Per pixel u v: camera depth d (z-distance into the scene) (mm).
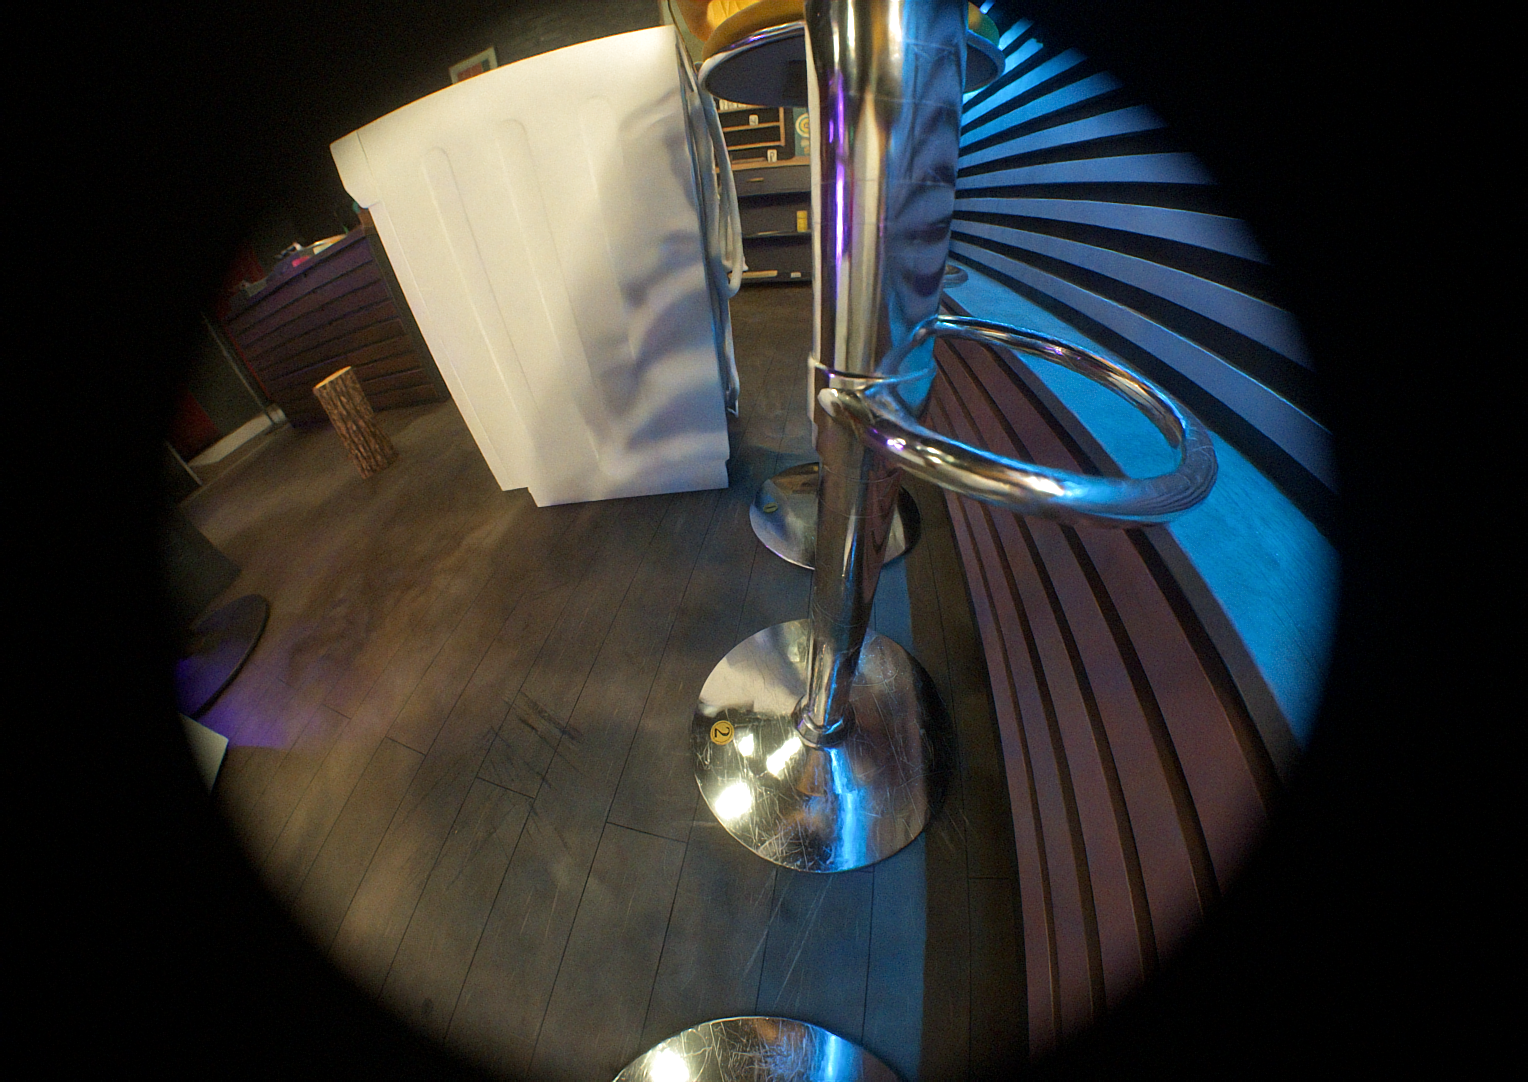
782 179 2322
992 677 453
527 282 626
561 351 727
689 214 571
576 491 970
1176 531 194
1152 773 184
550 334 699
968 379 593
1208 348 283
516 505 1022
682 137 486
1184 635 179
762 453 1088
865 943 352
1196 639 175
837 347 168
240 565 981
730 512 915
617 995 324
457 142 447
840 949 350
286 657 686
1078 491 115
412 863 417
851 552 255
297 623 763
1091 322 485
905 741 497
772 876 415
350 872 395
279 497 1326
